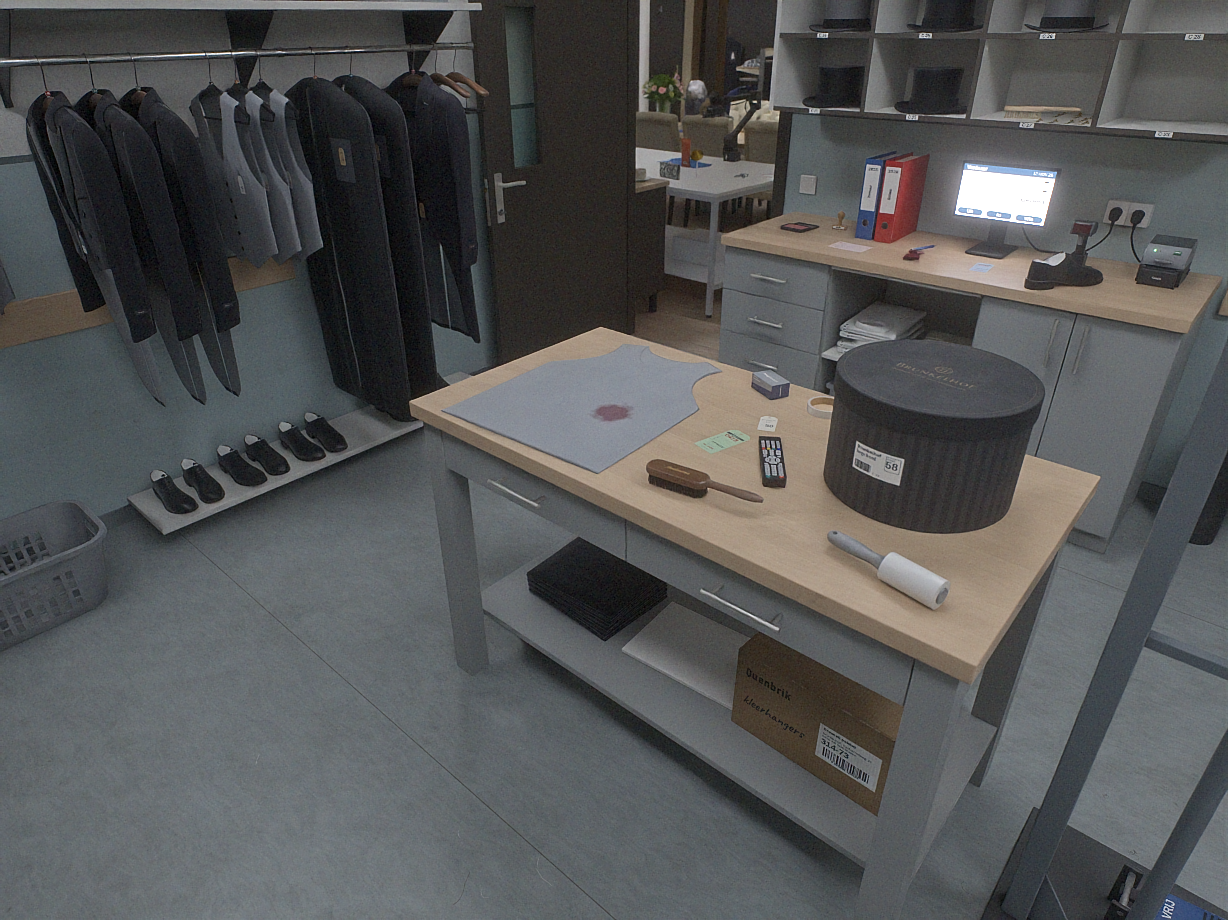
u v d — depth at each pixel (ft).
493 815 6.380
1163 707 7.315
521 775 6.716
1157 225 9.307
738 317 11.440
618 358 7.163
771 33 37.688
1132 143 9.176
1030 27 8.554
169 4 7.644
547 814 6.383
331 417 12.020
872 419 4.588
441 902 5.752
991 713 6.216
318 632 8.315
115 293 8.543
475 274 13.245
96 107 7.482
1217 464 3.723
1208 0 8.228
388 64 10.902
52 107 7.184
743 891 5.806
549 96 12.447
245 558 9.479
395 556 9.488
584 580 7.446
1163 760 6.795
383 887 5.856
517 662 7.901
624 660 6.908
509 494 5.812
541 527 10.005
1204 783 4.363
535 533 9.889
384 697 7.506
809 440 5.771
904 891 4.956
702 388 6.602
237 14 9.071
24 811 6.449
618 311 15.379
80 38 8.255
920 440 4.461
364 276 9.828
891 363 4.989
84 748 7.006
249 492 10.128
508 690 7.571
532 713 7.317
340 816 6.383
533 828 6.274
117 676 7.778
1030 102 9.630
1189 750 6.885
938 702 4.058
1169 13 8.471
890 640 4.035
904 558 4.231
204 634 8.303
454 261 10.873
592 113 13.213
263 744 7.028
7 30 7.151
